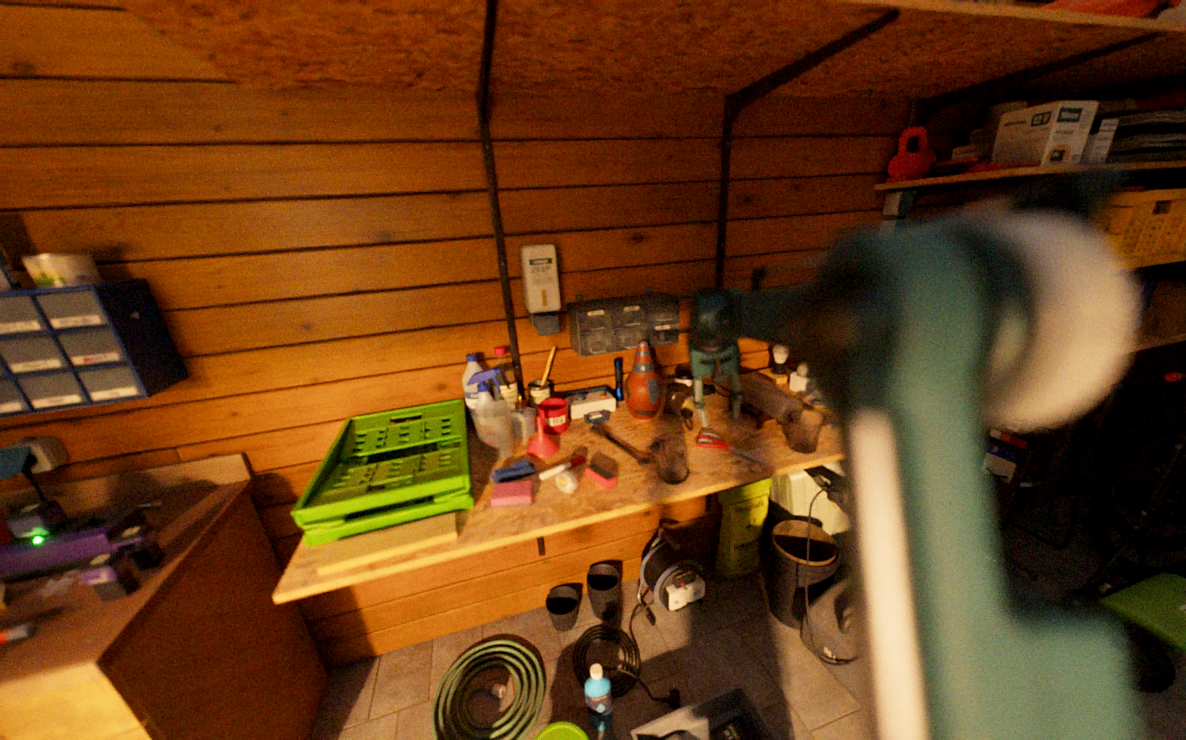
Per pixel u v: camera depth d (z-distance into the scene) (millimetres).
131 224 999
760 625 1656
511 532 870
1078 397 204
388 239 1165
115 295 943
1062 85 1434
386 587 1538
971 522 196
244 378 1178
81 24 872
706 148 1337
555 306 1272
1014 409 212
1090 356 191
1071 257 193
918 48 1002
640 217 1350
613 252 1363
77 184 950
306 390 1235
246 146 1013
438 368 1327
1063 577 1775
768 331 555
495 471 1049
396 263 1191
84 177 950
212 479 1222
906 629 152
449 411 1292
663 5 722
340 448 1130
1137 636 1310
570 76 1033
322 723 1419
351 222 1127
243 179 1032
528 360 1403
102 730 786
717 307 738
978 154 1397
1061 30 950
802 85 1235
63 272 898
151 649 853
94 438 1122
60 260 892
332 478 993
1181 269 2055
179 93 948
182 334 1102
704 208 1402
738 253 1496
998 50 1052
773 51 961
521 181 1214
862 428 163
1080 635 186
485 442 1250
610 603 1667
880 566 156
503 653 1614
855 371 165
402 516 907
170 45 919
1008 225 212
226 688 1041
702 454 1109
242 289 1106
